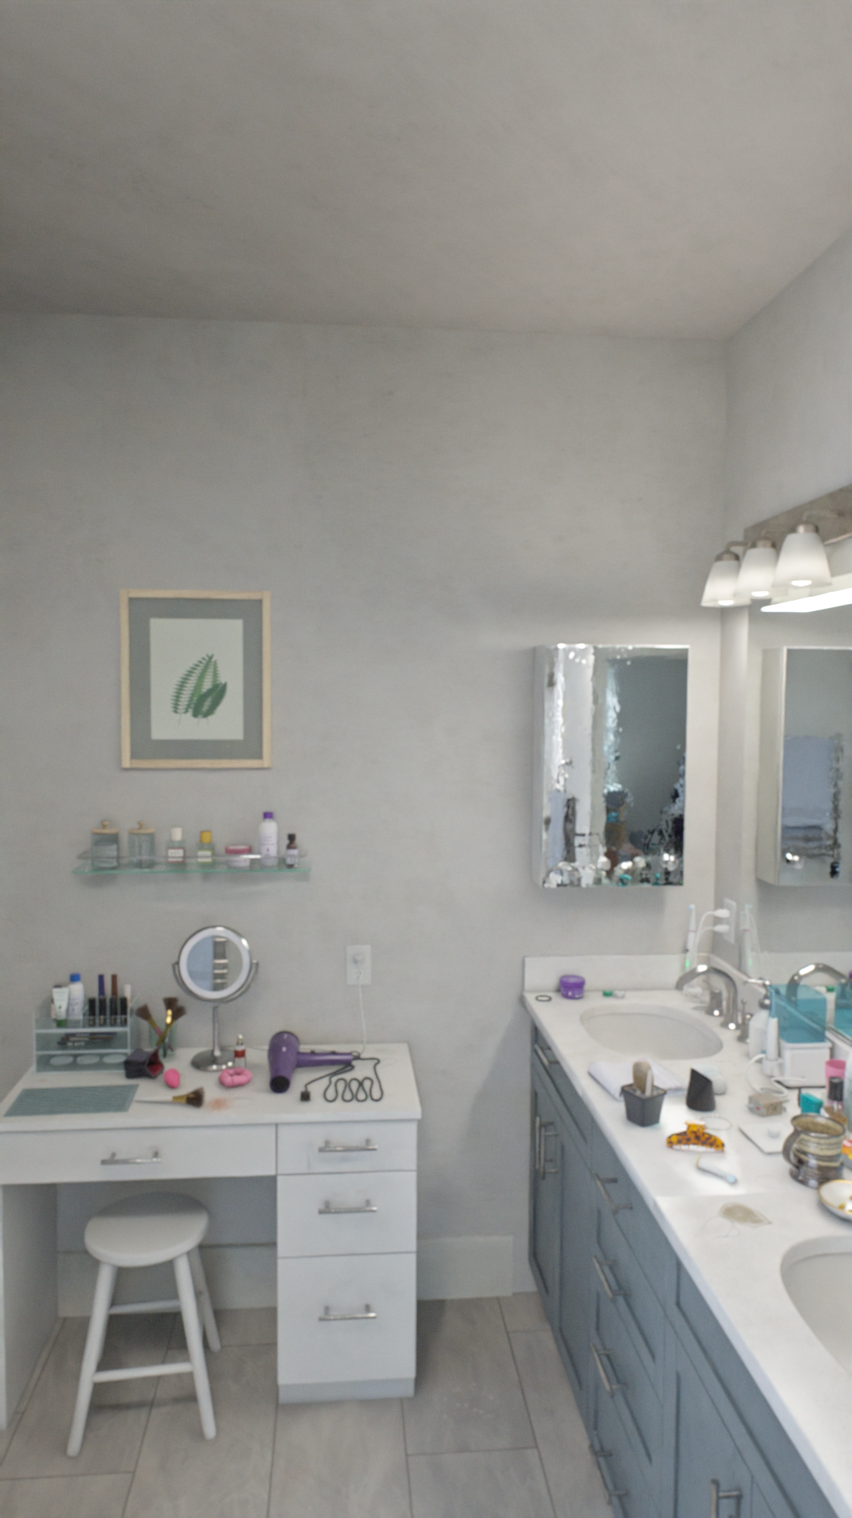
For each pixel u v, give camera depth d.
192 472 2.576
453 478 2.636
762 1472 1.239
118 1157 2.214
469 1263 2.763
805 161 1.794
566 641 2.690
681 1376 1.531
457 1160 2.755
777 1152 1.751
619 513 2.681
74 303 2.458
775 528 2.230
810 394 2.208
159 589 2.566
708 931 2.778
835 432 2.097
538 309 2.477
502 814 2.705
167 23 1.439
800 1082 2.040
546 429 2.649
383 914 2.693
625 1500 1.854
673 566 2.703
